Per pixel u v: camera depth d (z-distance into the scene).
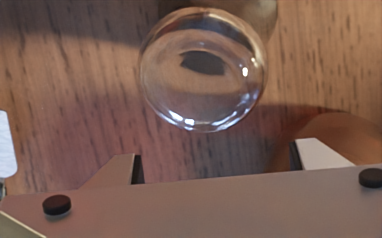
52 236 0.156
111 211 0.163
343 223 0.150
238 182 0.168
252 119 0.399
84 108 0.407
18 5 0.383
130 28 0.383
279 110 0.395
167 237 0.152
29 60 0.397
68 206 0.164
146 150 0.415
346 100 0.388
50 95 0.405
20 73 0.401
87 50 0.391
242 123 0.401
